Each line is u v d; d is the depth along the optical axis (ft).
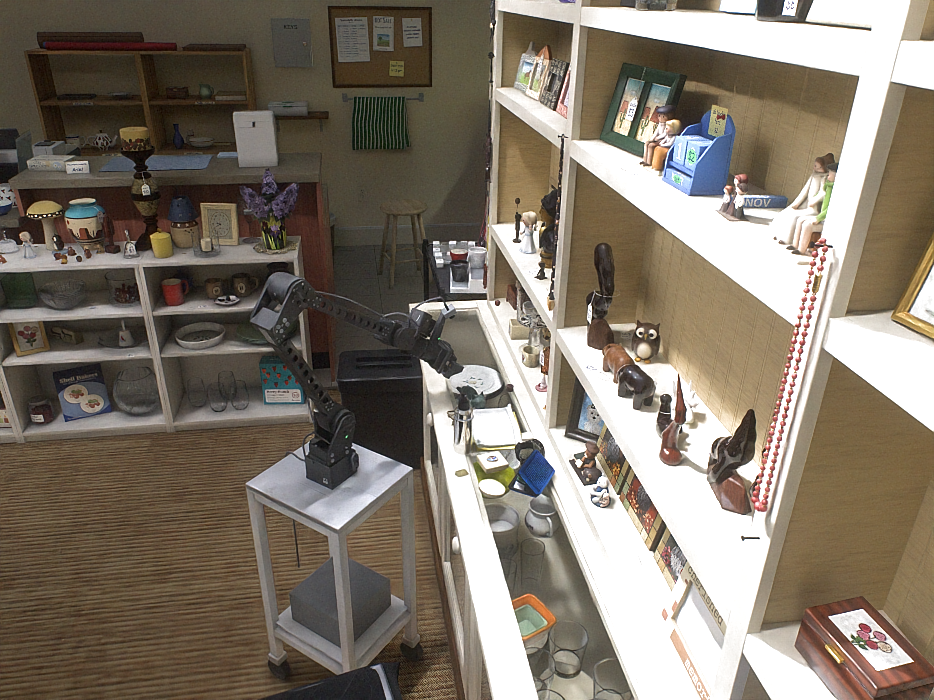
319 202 10.847
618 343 5.578
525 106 6.519
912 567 3.031
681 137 3.930
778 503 2.793
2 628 7.502
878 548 3.040
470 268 9.232
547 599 7.316
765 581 2.965
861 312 2.477
